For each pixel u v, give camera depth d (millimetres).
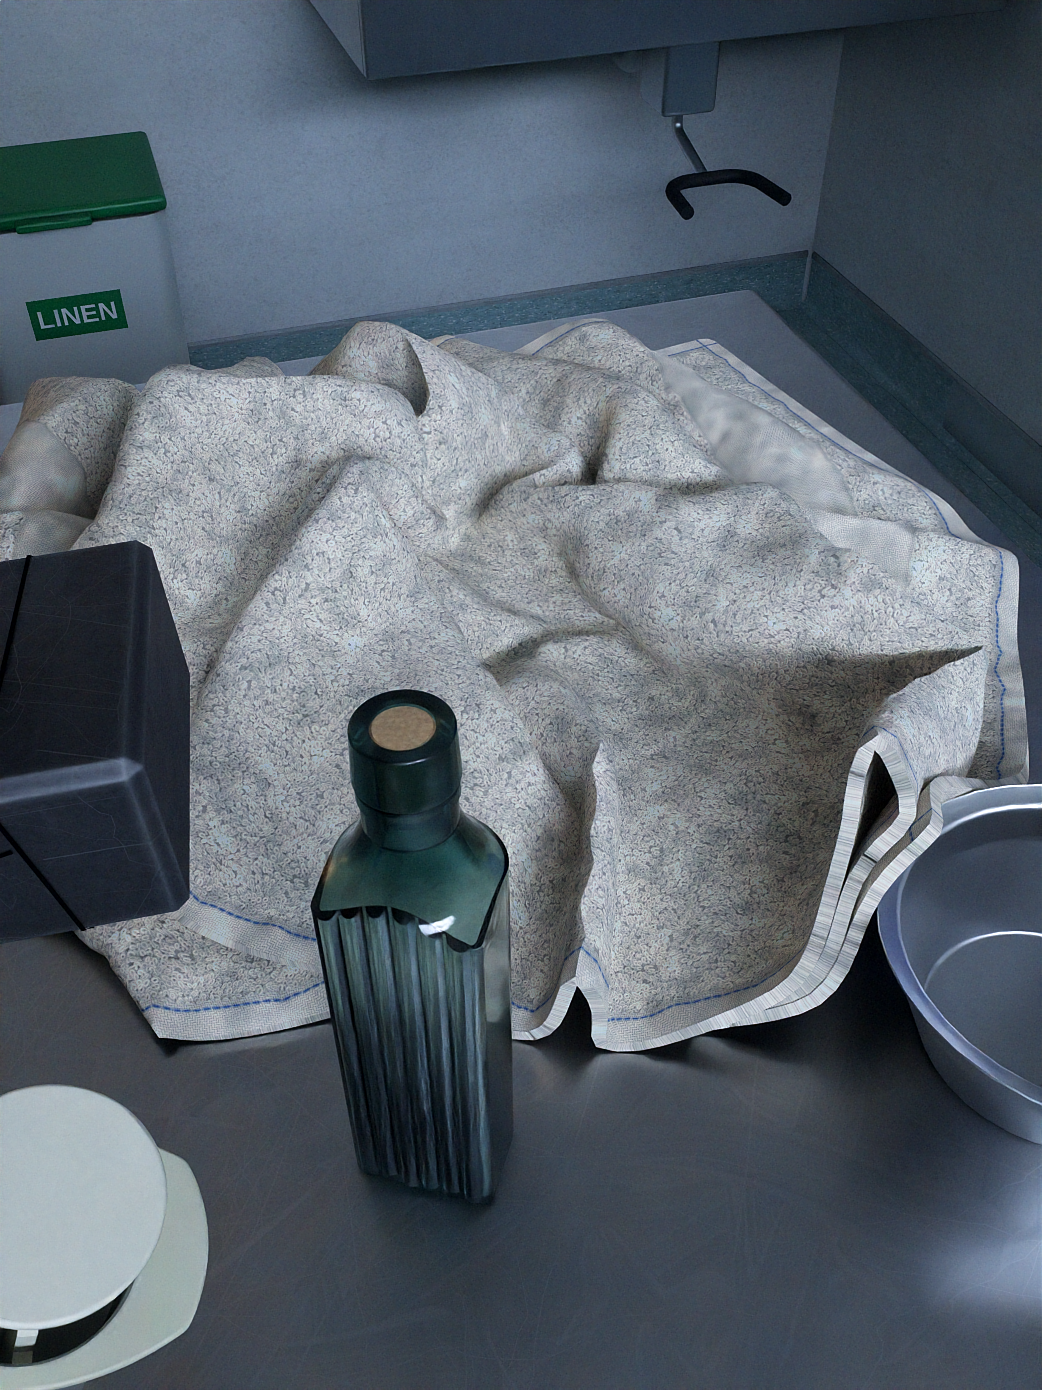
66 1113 175
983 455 2122
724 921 377
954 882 373
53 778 126
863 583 413
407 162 2175
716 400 567
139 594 148
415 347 508
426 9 1560
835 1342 302
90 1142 174
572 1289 311
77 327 1870
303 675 409
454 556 518
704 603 434
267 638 412
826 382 633
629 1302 309
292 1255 318
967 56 1961
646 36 1660
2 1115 172
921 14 1753
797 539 435
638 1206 326
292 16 1978
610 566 461
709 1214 325
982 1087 320
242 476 468
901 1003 370
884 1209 325
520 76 2140
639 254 2416
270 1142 340
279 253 2209
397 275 2299
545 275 2386
